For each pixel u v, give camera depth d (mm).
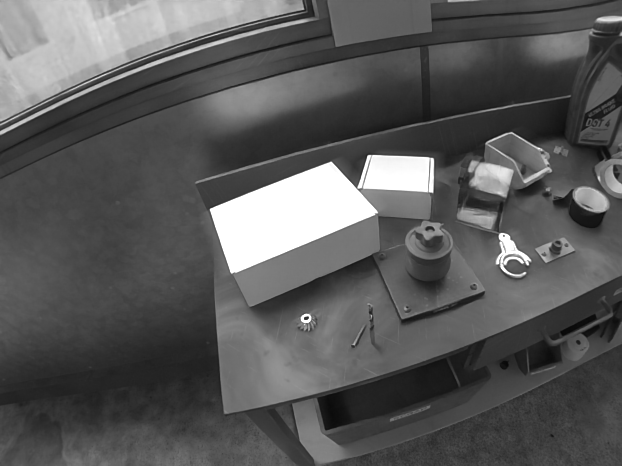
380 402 1155
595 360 1264
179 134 946
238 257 696
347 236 718
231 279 803
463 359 700
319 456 1070
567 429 1112
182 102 893
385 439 1070
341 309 697
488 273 683
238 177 894
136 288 1282
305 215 745
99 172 961
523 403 1240
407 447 1243
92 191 994
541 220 747
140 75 819
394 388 1180
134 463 1345
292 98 944
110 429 1477
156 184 1029
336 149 895
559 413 1164
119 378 1575
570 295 599
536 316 592
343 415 1148
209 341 1570
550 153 909
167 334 1488
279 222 745
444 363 1203
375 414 1128
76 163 924
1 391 1550
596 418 1108
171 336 1502
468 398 1042
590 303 646
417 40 884
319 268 745
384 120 1036
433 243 630
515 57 950
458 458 1161
